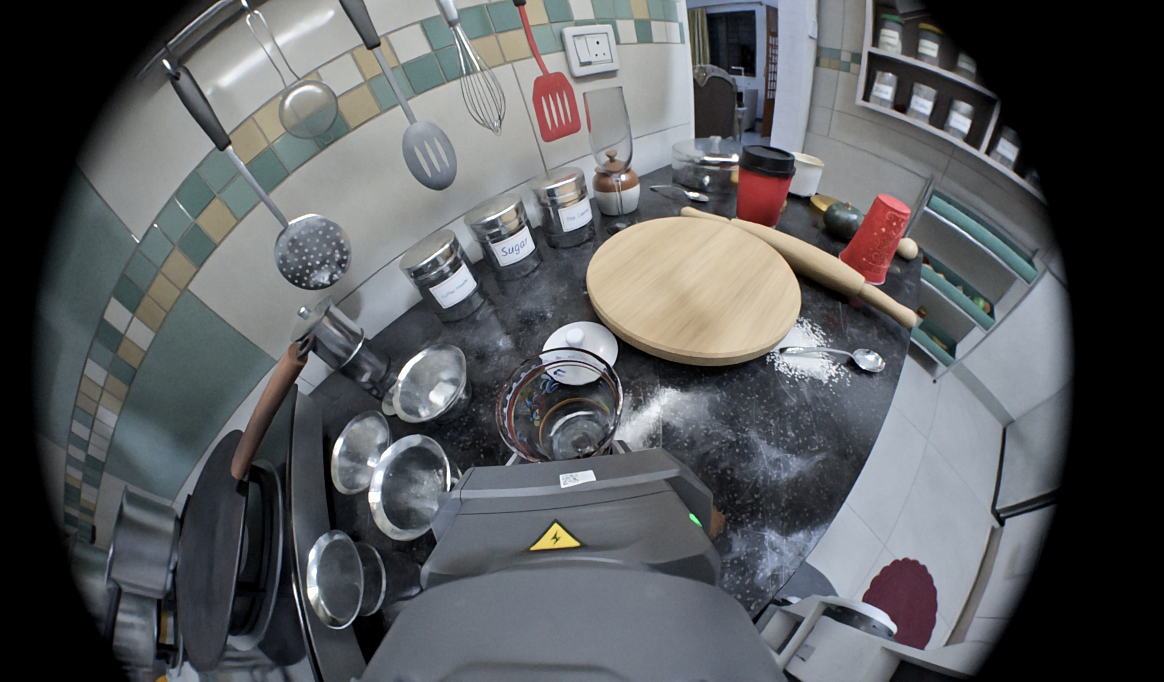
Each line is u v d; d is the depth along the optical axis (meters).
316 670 0.094
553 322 0.328
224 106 0.106
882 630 0.120
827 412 0.178
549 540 0.067
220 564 0.107
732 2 1.519
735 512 0.168
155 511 0.126
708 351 0.210
